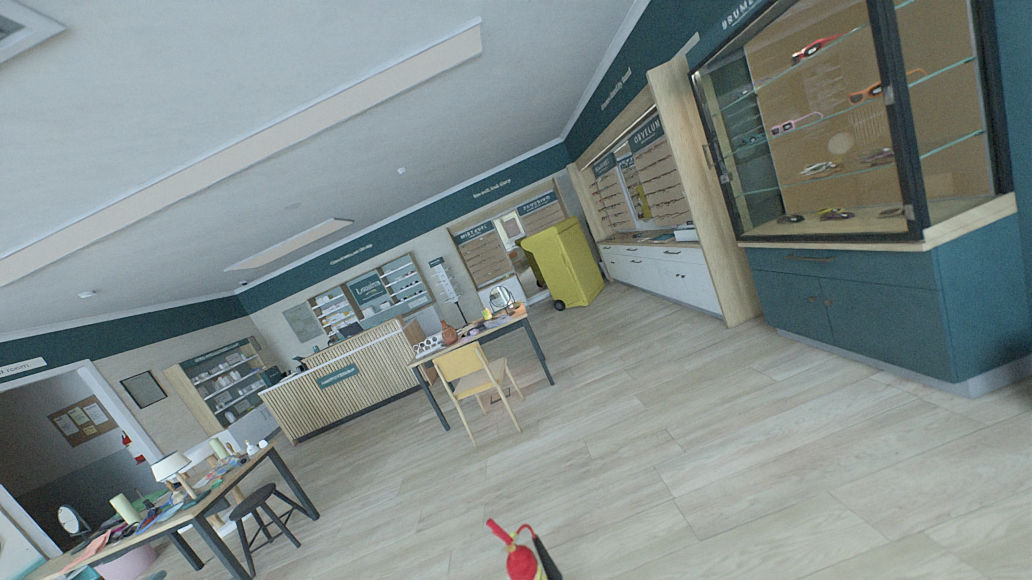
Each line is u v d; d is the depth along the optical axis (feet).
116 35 3.655
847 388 5.037
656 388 7.055
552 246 14.551
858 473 3.893
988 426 3.776
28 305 9.163
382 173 11.438
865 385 4.952
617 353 9.308
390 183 12.881
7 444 13.010
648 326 10.088
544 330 14.121
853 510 3.579
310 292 19.459
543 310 17.377
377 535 6.489
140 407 12.797
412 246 19.169
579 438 6.612
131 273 10.180
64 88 3.957
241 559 7.740
